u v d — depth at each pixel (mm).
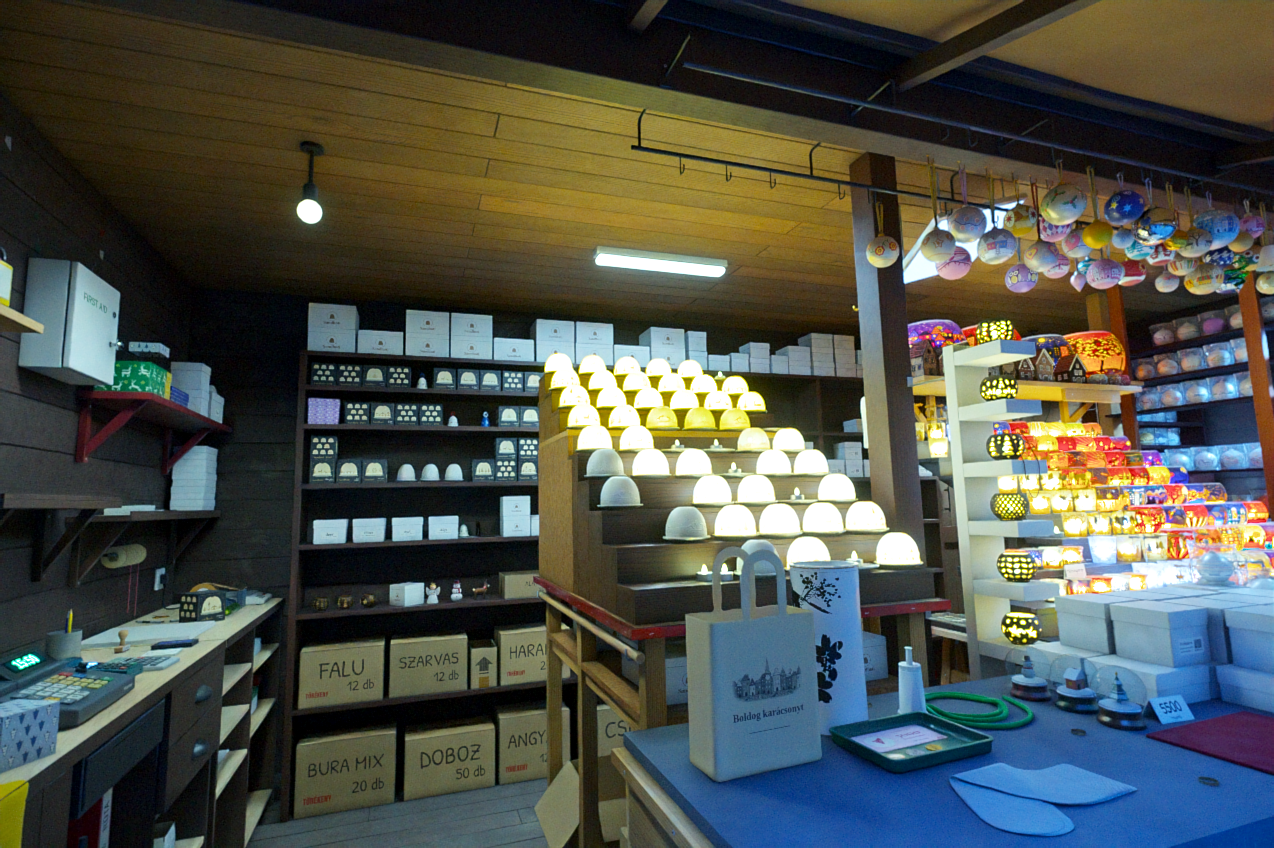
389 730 2959
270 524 3067
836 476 1856
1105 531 2168
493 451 3455
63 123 1772
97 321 1920
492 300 3386
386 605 3049
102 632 2245
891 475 1881
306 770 2801
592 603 1647
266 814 2818
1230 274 2118
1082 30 1355
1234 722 1097
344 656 2891
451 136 1880
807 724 996
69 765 1116
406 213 2363
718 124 1853
